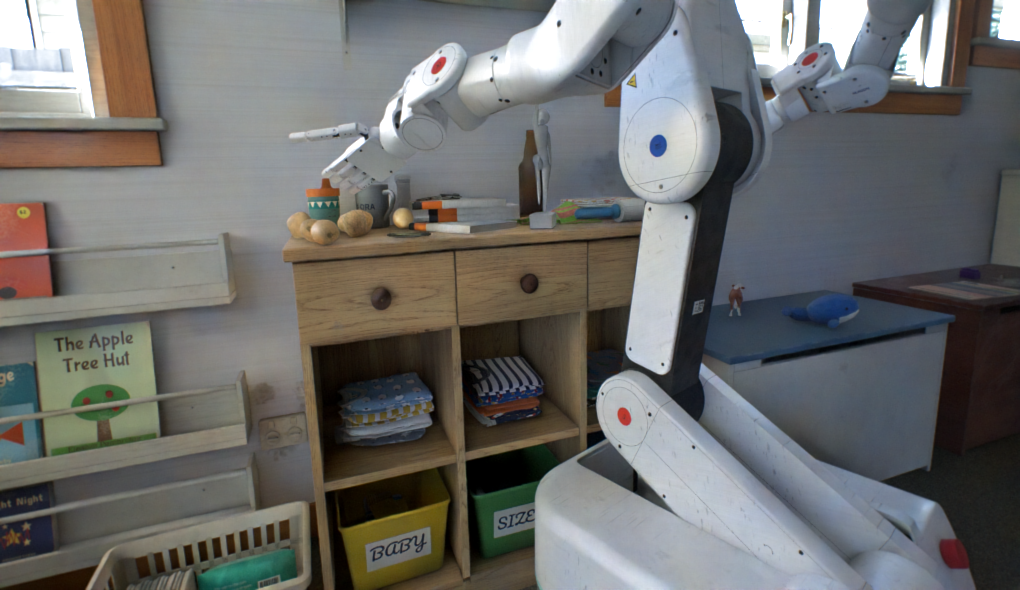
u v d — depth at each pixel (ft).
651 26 2.013
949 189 7.099
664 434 2.703
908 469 5.203
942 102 6.702
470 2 4.371
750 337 4.563
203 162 3.925
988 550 4.200
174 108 3.808
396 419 3.691
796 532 2.267
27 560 3.634
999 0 17.185
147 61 3.660
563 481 3.031
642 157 2.539
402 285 3.174
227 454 4.302
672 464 2.688
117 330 3.861
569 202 4.024
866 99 3.053
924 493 4.966
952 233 7.268
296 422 4.385
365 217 3.553
